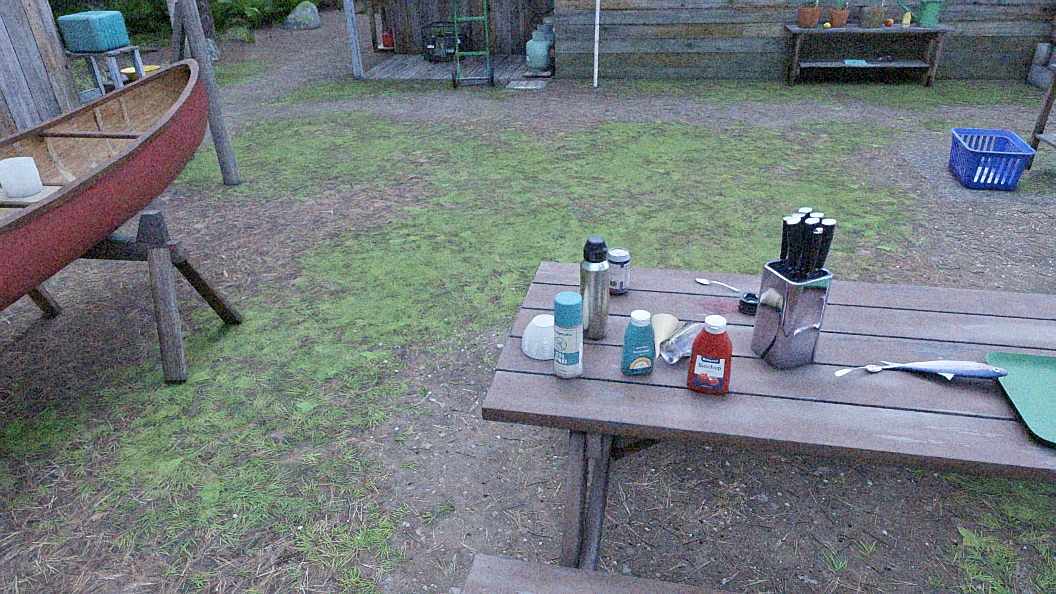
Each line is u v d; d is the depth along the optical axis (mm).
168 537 2144
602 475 1788
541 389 1536
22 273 2227
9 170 2595
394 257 3876
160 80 3564
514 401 1501
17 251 2190
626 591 1436
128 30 12241
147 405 2739
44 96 4555
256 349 3075
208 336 3188
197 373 2923
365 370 2908
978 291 1865
